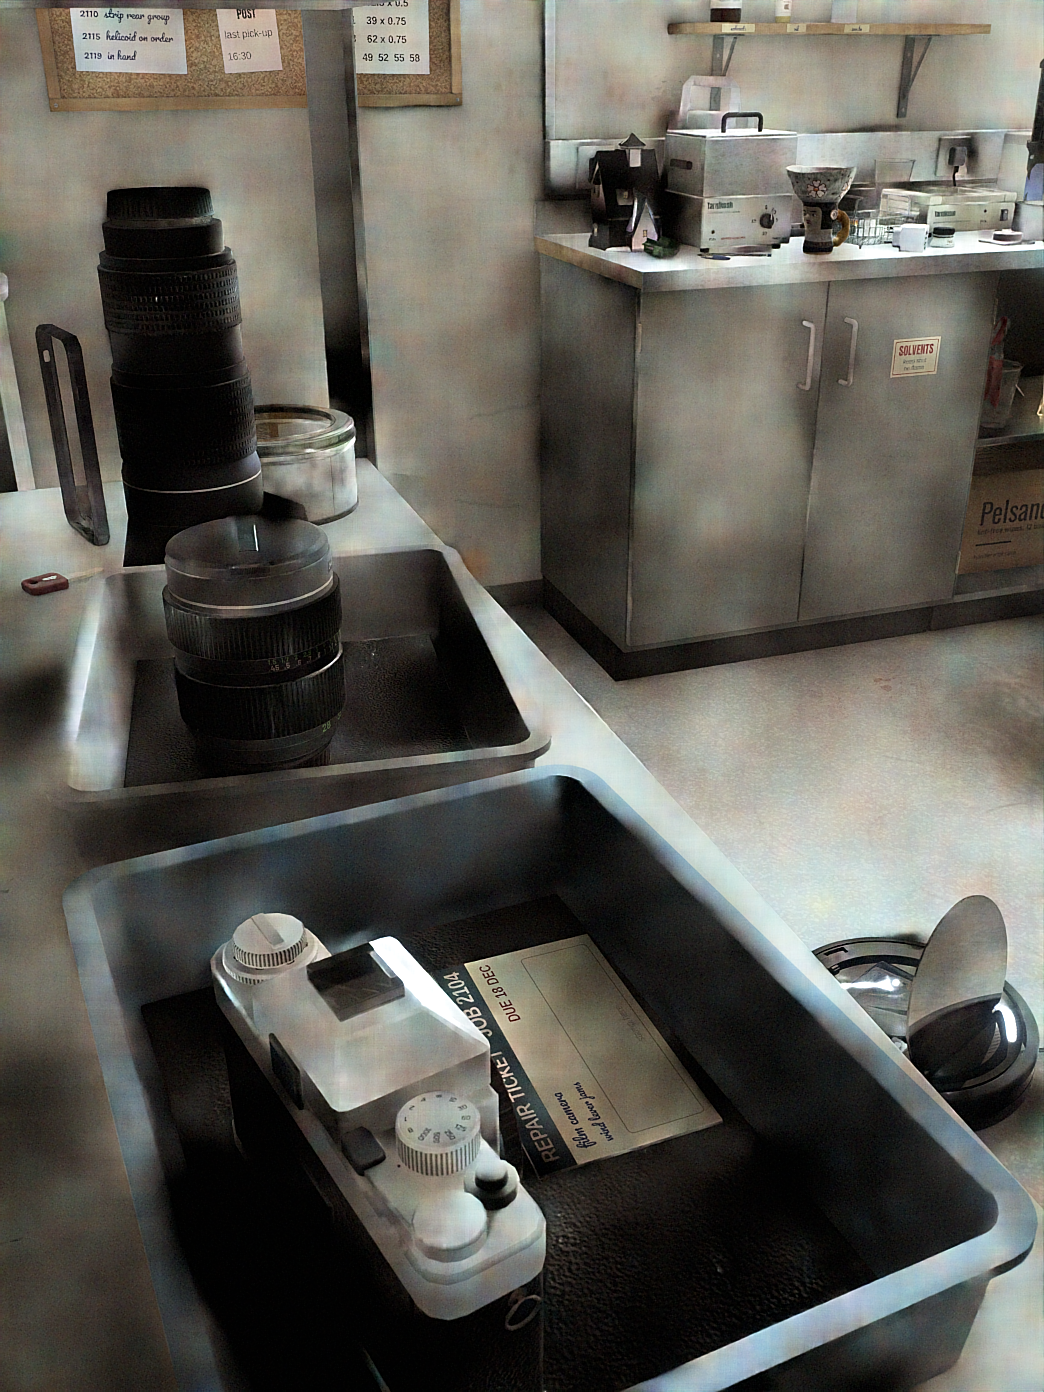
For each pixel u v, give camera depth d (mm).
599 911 508
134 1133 344
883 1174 363
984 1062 1656
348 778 517
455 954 490
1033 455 3137
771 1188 388
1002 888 2118
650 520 2607
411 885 504
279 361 2784
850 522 2773
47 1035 461
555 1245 370
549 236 2835
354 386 1100
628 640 2713
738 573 2730
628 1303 353
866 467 2729
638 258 2520
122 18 2418
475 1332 289
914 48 2972
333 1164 316
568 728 670
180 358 763
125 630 729
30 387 2639
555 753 646
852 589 2848
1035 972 1924
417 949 493
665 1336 343
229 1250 369
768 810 2340
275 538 575
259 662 561
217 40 2486
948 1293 301
